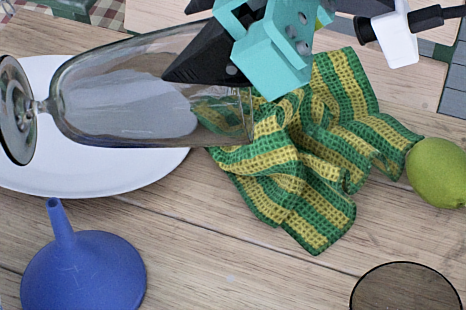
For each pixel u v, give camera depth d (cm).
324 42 95.6
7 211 81.3
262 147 77.7
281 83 36.8
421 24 42.8
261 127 78.0
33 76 91.0
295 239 77.0
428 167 74.7
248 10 38.4
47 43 96.8
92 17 131.3
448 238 76.2
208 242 77.6
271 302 73.1
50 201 66.1
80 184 81.5
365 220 78.1
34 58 91.1
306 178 79.3
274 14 35.2
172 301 73.8
